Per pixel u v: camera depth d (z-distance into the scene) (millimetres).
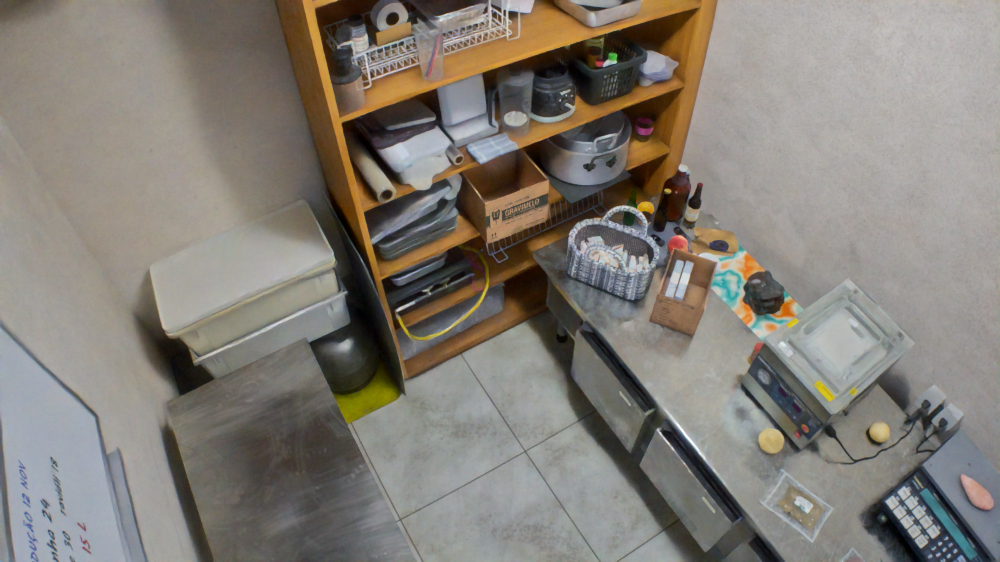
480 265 2936
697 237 2737
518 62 2616
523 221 2511
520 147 2323
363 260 2472
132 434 1766
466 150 2297
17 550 852
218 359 2412
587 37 2099
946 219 1785
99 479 1343
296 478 1832
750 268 2613
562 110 2342
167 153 2052
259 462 1865
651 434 2445
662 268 2629
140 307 2440
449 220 2468
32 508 968
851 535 1869
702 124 2727
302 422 1953
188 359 2795
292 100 2193
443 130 2333
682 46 2476
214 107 2037
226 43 1899
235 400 2005
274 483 1821
